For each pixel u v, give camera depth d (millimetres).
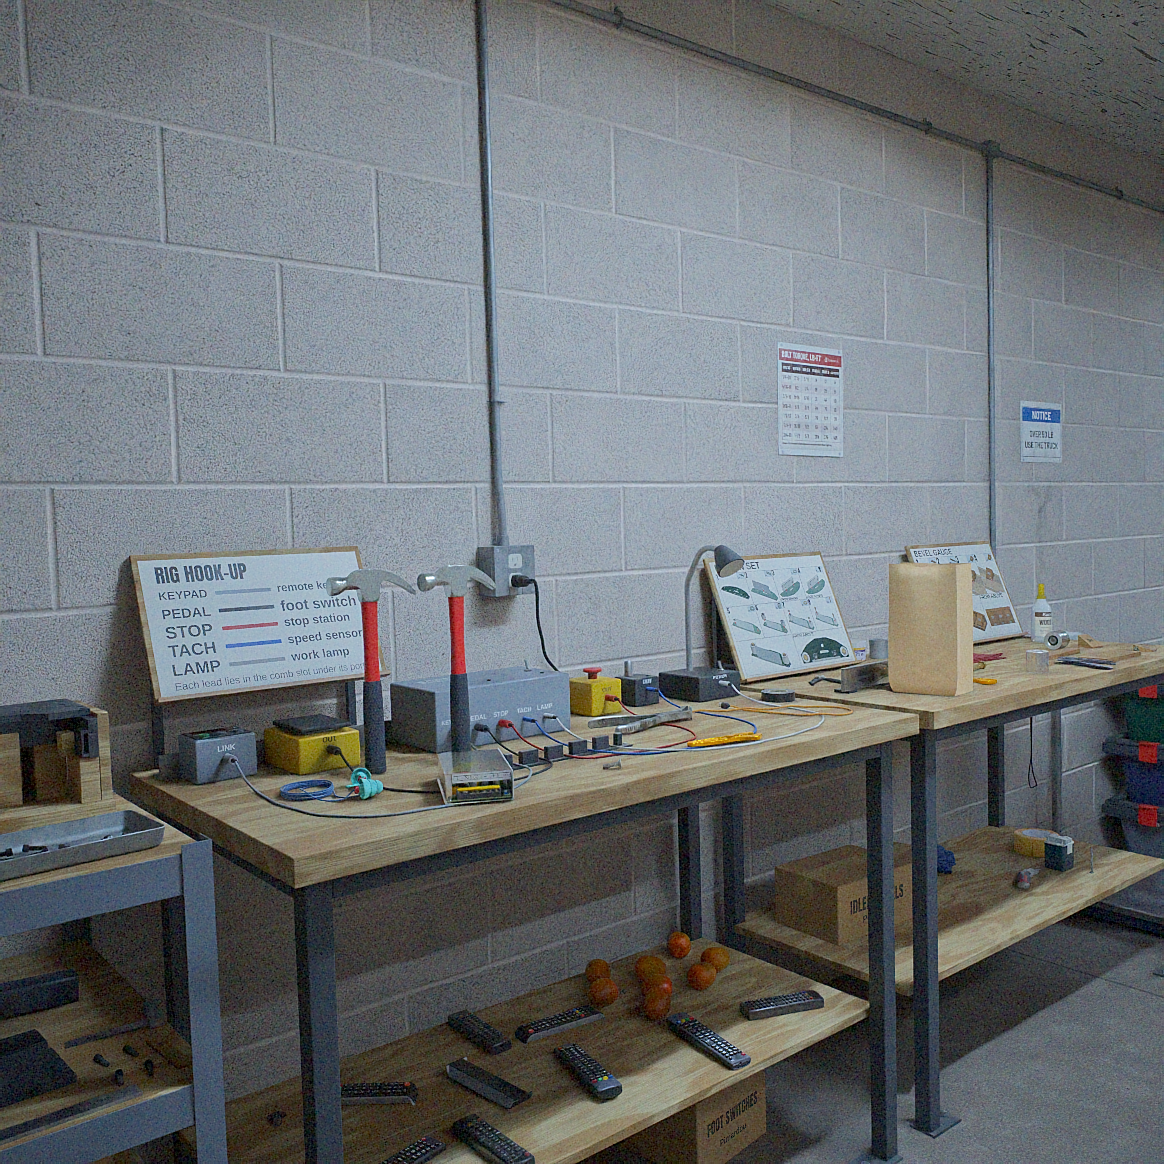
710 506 2696
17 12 1705
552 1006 2253
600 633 2483
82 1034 1443
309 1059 1396
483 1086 1906
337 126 2048
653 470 2573
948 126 3296
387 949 2157
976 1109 2366
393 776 1742
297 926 1401
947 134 3262
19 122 1710
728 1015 2189
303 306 2014
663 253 2576
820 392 2944
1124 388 4049
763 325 2805
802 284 2893
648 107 2535
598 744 1876
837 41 2961
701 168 2648
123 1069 1345
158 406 1855
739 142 2729
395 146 2125
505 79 2283
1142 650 2951
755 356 2784
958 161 3334
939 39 3026
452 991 2256
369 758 1754
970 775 3459
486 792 1553
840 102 2973
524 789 1631
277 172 1976
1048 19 2922
